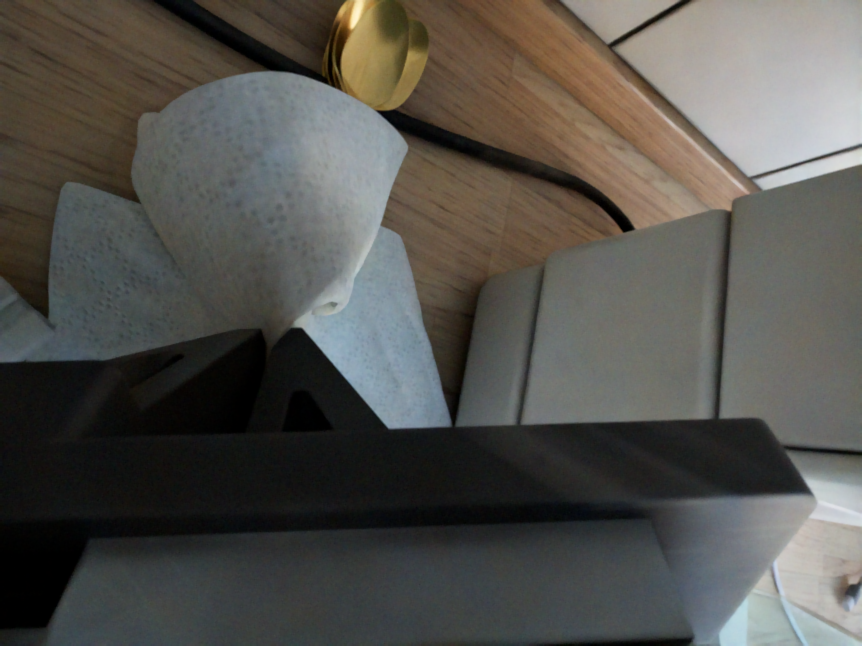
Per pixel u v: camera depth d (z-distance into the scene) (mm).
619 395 168
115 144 173
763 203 151
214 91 102
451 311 245
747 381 139
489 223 264
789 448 130
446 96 256
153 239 175
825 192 138
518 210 277
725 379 144
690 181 366
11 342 136
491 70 275
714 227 161
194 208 103
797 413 128
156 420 57
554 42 276
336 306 105
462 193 256
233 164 100
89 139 169
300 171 102
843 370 123
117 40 176
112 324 166
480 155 259
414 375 216
